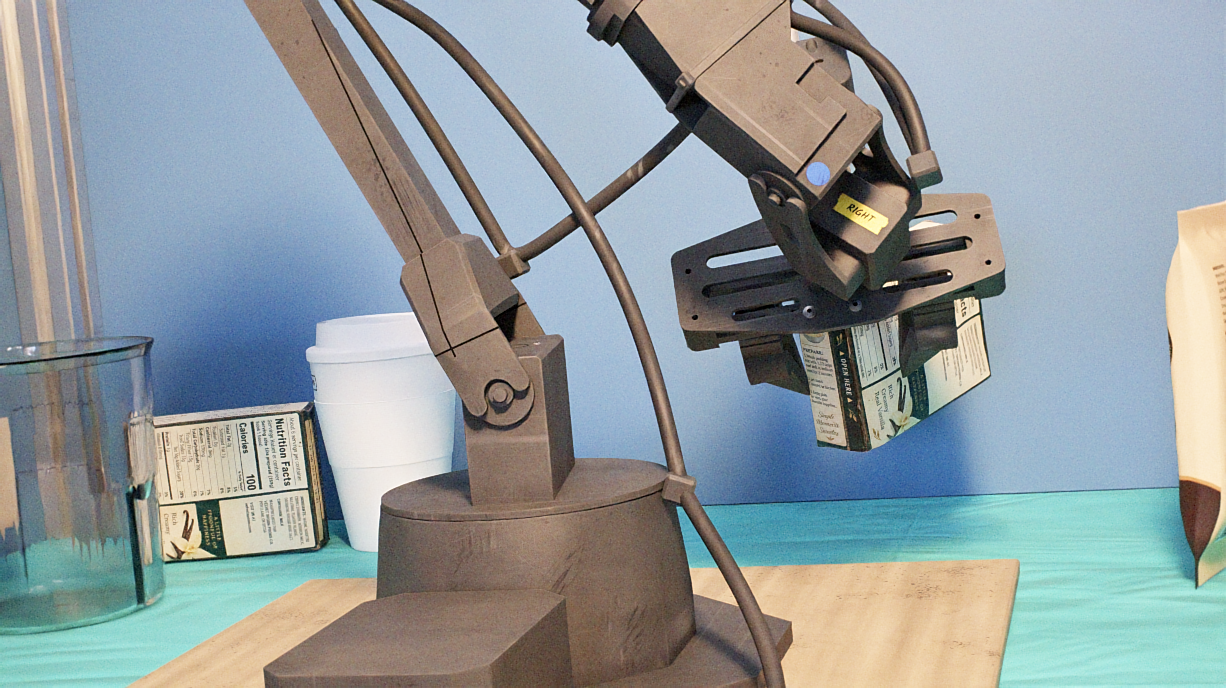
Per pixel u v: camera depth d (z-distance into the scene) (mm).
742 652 781
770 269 875
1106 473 1139
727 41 759
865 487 1177
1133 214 1117
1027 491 1152
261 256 1259
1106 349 1130
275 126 1246
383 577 785
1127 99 1110
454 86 1212
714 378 1192
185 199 1268
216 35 1249
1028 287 1137
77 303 1264
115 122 1274
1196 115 1102
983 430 1154
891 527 1088
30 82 1242
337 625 696
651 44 767
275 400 1269
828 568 960
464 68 833
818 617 863
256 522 1160
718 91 755
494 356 747
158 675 863
